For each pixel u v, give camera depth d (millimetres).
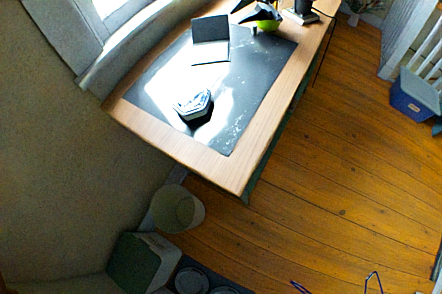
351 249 962
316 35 502
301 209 1071
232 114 389
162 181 961
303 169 1166
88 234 522
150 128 379
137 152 687
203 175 342
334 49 1616
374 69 1535
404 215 1021
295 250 977
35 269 253
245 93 410
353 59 1572
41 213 304
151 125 382
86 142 434
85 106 390
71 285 391
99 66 347
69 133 365
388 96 1410
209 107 396
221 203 1087
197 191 1112
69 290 358
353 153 1205
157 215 844
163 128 379
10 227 185
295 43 480
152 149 776
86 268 523
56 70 264
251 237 1010
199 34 466
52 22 189
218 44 466
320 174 1153
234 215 1060
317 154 1205
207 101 369
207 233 1016
